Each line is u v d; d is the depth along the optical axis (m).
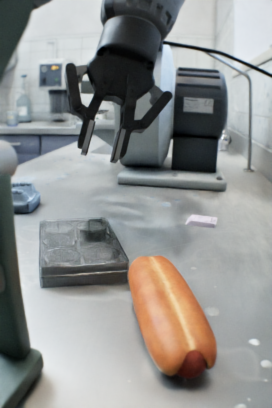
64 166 0.856
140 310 0.240
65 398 0.176
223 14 1.877
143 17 0.369
